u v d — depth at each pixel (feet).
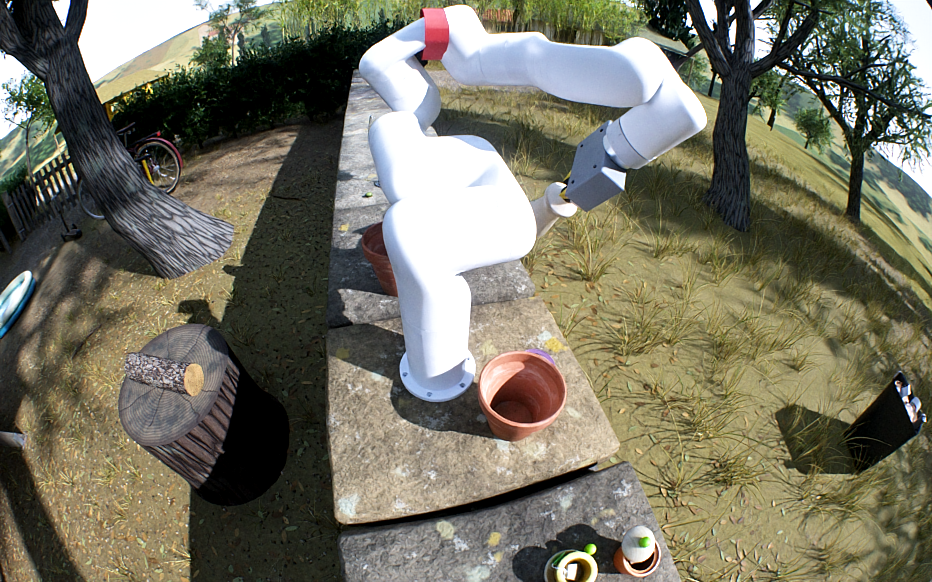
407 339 1.562
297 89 12.754
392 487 1.418
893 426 1.962
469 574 1.142
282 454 3.627
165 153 12.003
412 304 1.337
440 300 1.296
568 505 1.349
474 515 1.336
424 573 1.141
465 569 1.158
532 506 1.356
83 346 4.492
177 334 3.095
